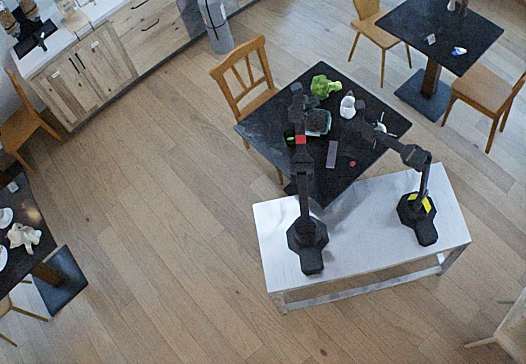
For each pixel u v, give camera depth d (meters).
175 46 3.548
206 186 2.945
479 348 2.097
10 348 2.515
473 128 2.843
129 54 3.250
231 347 2.366
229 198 2.870
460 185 2.641
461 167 2.705
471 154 2.741
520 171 2.606
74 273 2.742
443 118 2.814
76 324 2.561
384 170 2.791
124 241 2.828
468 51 2.262
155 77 3.598
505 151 2.705
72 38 2.734
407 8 2.522
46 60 2.687
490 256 2.363
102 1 2.902
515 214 2.462
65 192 3.131
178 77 3.544
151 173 3.077
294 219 2.043
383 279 2.429
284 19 3.727
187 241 2.758
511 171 2.620
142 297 2.603
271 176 2.904
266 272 1.932
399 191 2.026
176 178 3.019
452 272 2.366
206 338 2.414
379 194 2.036
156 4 3.089
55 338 2.524
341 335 2.305
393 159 2.822
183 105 3.364
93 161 3.236
